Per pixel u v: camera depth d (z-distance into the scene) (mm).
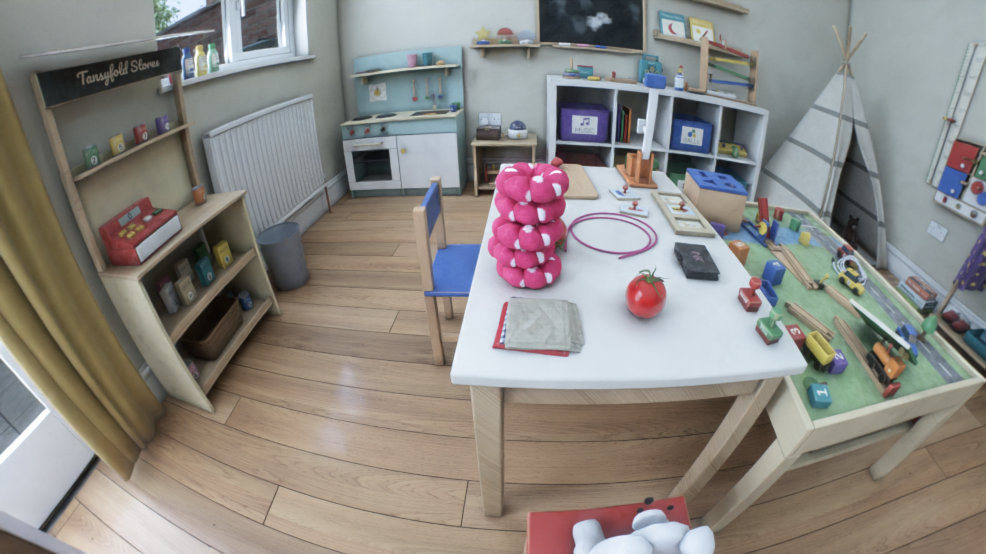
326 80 2195
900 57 1161
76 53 505
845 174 1832
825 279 775
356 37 2230
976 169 790
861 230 1806
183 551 551
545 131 2513
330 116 2336
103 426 613
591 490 825
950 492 439
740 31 1865
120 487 639
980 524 335
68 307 541
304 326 1400
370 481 858
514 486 854
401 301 1535
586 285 632
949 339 939
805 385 498
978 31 636
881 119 1484
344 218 2273
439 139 2279
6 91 319
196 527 625
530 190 524
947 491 445
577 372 470
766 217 953
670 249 729
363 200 2517
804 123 1790
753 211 1164
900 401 379
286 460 884
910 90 1157
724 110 2220
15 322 385
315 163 2077
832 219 1992
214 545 598
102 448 585
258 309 1328
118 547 483
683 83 1898
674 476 821
